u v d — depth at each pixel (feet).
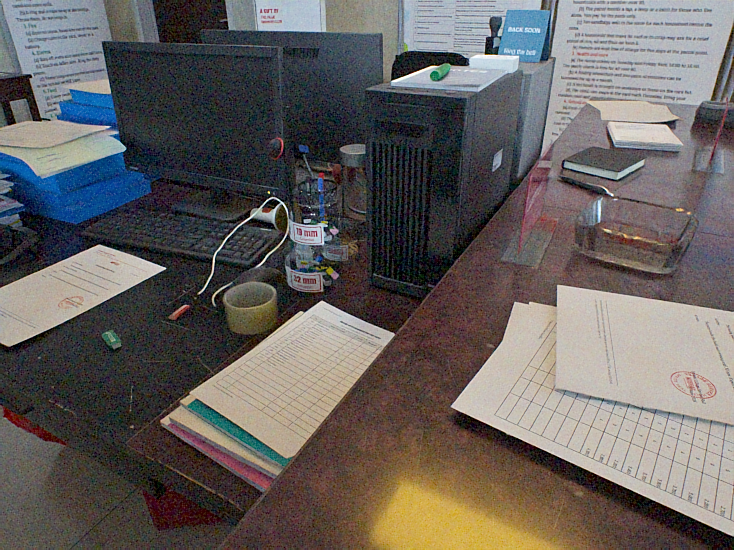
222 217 3.829
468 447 1.483
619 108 5.498
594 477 1.383
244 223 3.830
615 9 8.351
